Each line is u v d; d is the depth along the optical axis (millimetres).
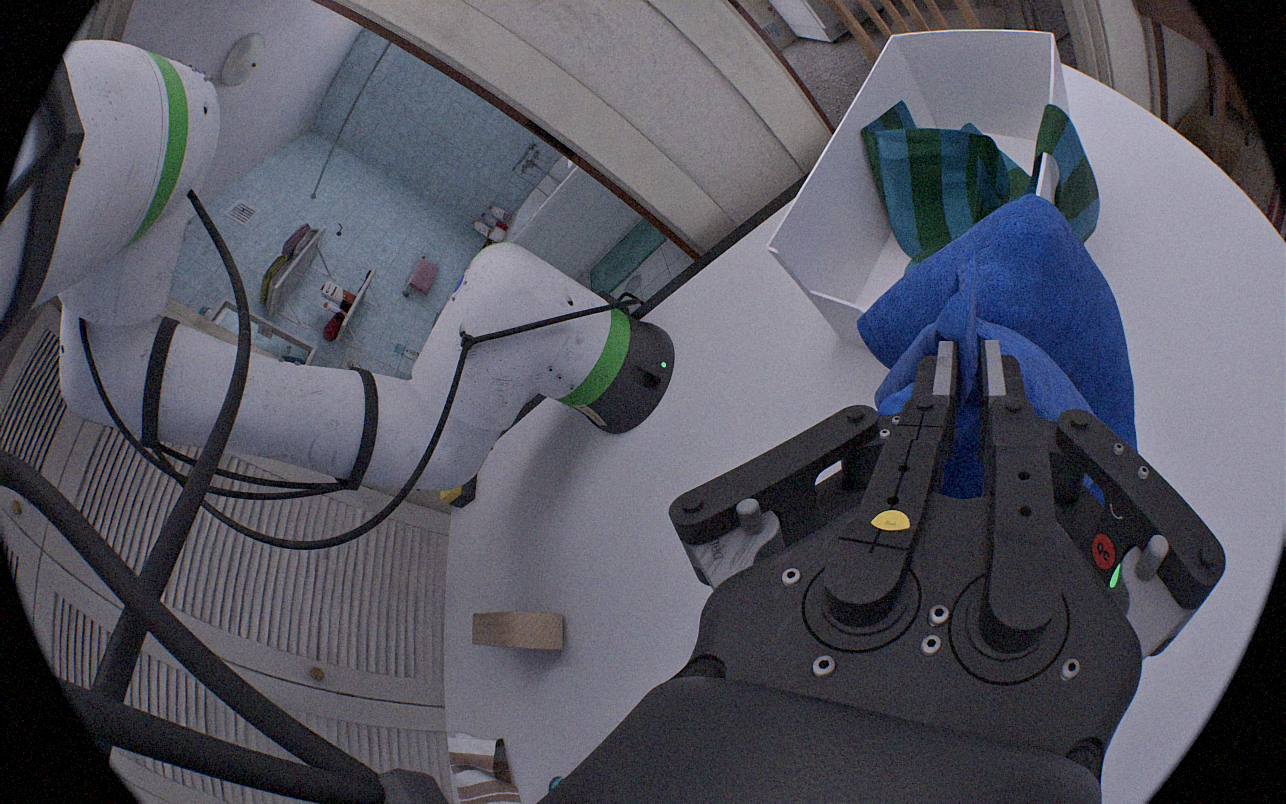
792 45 2276
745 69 396
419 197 2822
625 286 2381
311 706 496
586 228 2657
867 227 318
